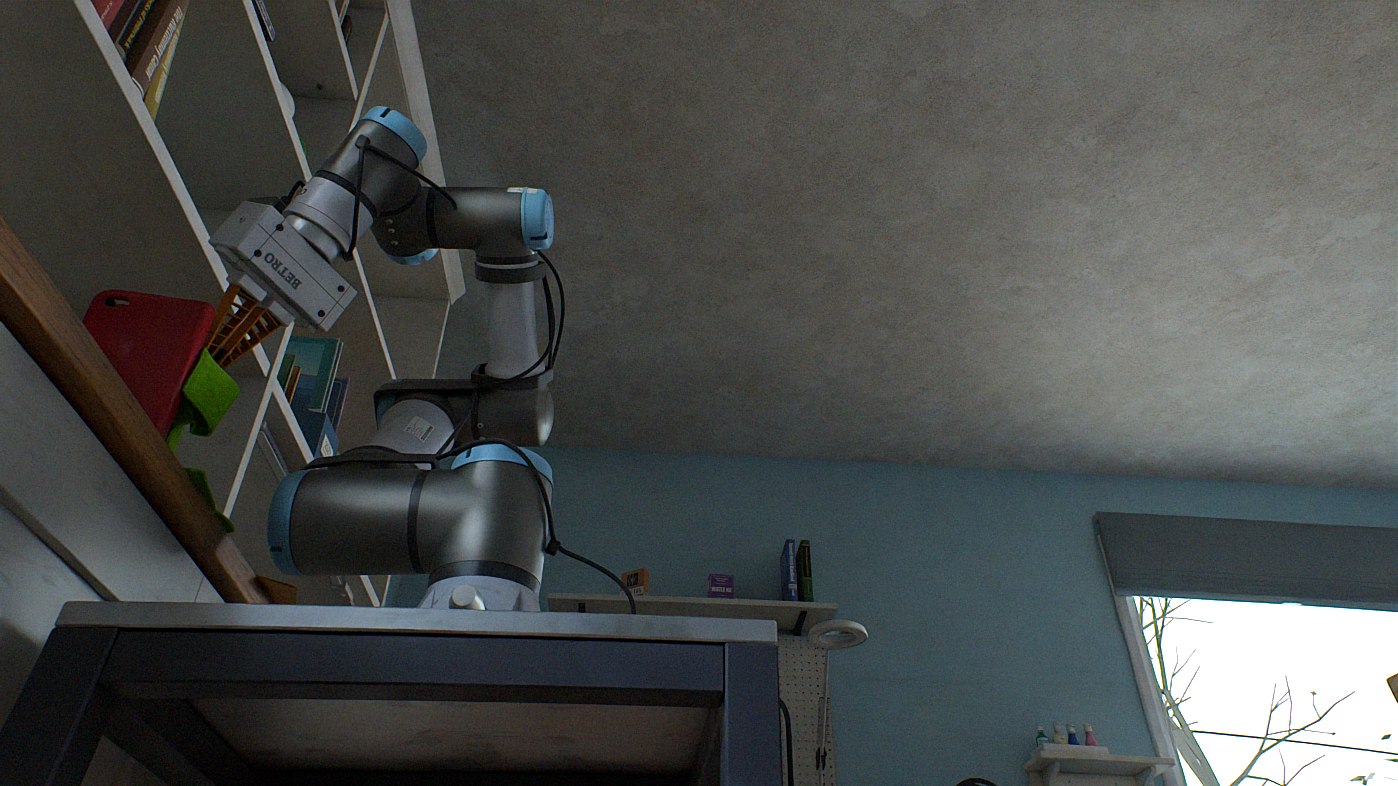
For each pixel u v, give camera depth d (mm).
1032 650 3512
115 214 1106
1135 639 3555
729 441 3791
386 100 1988
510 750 832
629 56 2392
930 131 2574
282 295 882
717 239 2892
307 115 1651
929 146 2613
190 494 776
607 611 3344
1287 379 3451
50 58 949
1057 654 3512
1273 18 2327
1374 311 3162
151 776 784
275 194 1486
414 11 2305
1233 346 3303
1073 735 3260
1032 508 3850
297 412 1658
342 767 865
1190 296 3101
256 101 1351
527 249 1015
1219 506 3931
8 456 588
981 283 3049
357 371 1975
